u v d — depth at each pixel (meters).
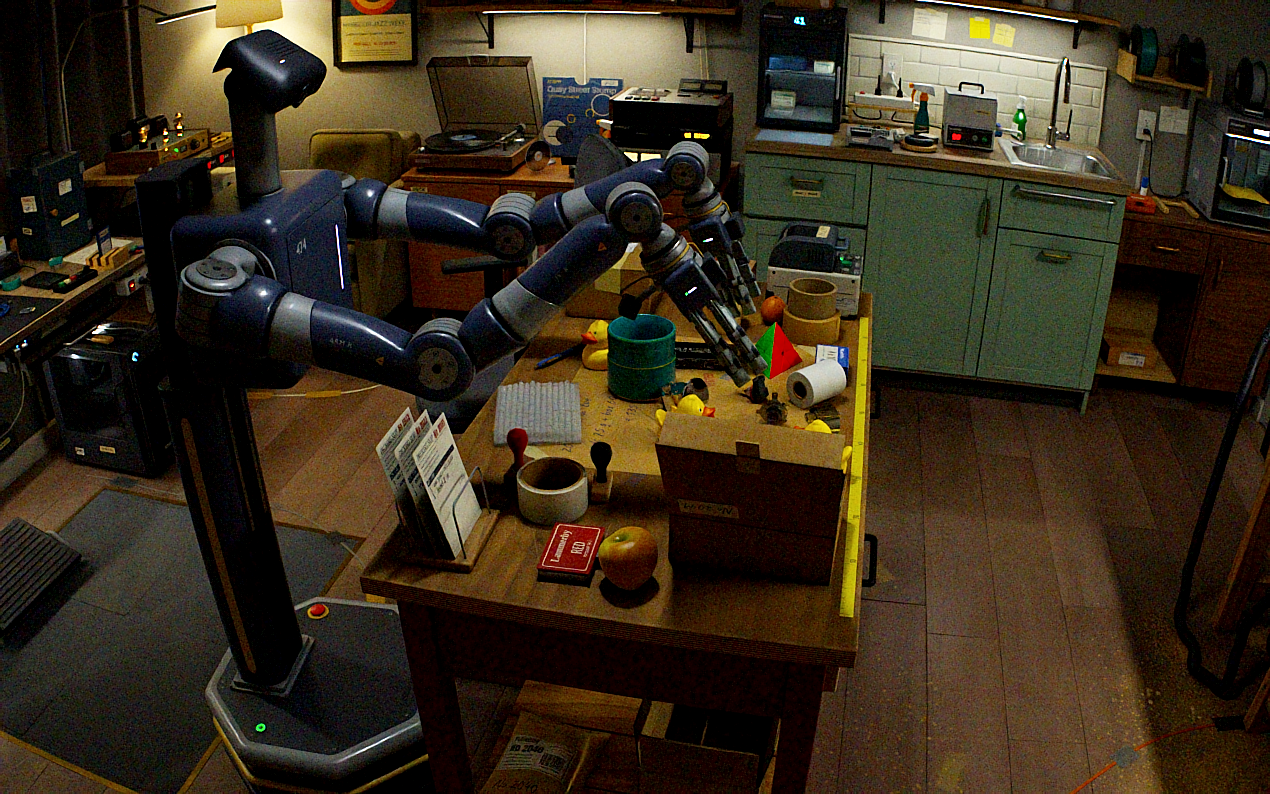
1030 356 3.318
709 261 1.242
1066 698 2.135
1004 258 3.175
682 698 1.203
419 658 1.252
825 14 3.096
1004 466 3.074
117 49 2.988
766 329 1.839
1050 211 3.071
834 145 3.128
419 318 4.039
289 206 1.324
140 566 2.489
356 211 1.570
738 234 1.560
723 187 3.429
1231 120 2.925
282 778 1.666
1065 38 3.283
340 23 3.788
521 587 1.160
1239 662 2.193
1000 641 2.329
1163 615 2.386
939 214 3.161
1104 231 3.053
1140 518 2.799
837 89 3.172
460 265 2.700
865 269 3.297
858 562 1.213
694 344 1.724
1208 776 1.865
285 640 1.782
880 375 3.539
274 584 1.736
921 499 2.903
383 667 1.858
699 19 3.544
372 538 2.676
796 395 1.565
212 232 1.262
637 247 1.916
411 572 1.176
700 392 1.531
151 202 1.324
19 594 2.223
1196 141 3.261
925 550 2.676
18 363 2.180
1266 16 3.027
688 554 1.201
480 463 1.405
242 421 1.594
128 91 3.087
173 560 2.527
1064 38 3.284
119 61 3.012
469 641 1.230
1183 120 3.308
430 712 1.300
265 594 1.692
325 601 2.028
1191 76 3.071
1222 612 2.282
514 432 1.332
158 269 1.375
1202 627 2.330
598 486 1.322
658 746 1.405
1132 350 3.453
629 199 1.181
